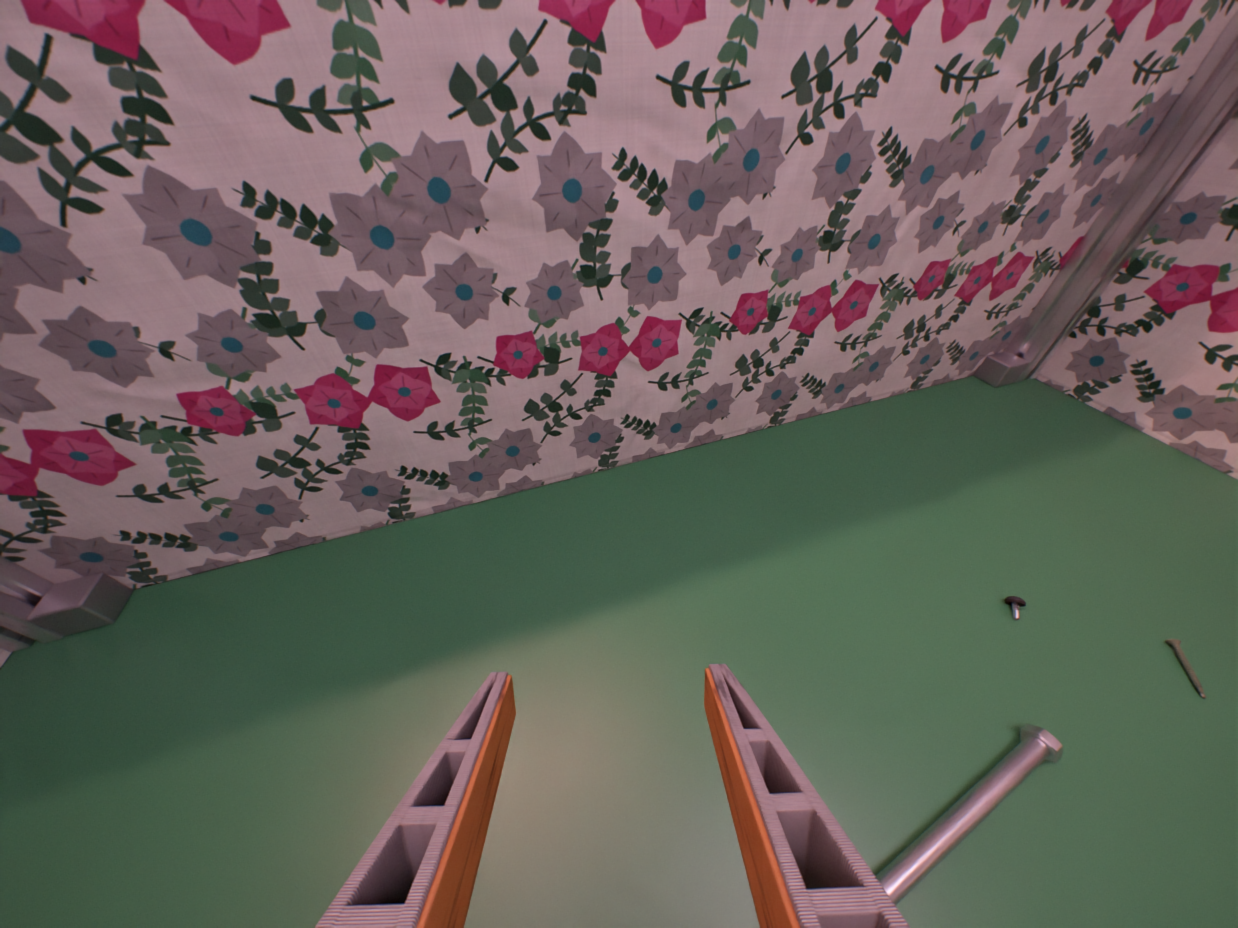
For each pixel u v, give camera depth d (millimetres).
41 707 319
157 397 295
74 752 296
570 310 351
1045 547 394
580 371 394
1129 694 300
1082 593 359
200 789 278
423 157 255
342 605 376
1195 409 465
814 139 322
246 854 253
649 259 343
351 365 323
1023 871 235
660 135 287
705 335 413
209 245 250
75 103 199
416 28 219
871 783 268
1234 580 361
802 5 264
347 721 306
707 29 257
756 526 425
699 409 480
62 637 360
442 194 270
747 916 227
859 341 490
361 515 425
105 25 187
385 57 222
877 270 428
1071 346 558
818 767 276
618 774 277
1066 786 263
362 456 380
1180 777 263
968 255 454
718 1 250
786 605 361
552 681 322
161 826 264
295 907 235
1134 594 356
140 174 221
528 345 360
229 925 231
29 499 311
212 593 389
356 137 239
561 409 417
